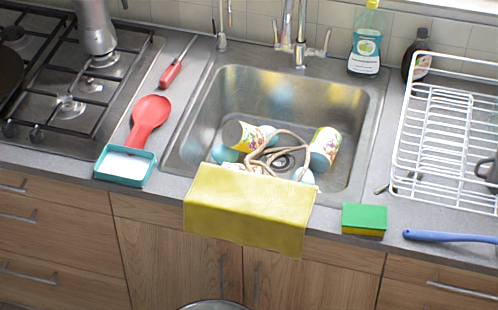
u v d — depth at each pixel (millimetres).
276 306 2065
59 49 2158
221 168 1831
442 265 1746
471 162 1853
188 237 1951
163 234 1973
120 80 2021
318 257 1856
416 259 1757
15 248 2239
